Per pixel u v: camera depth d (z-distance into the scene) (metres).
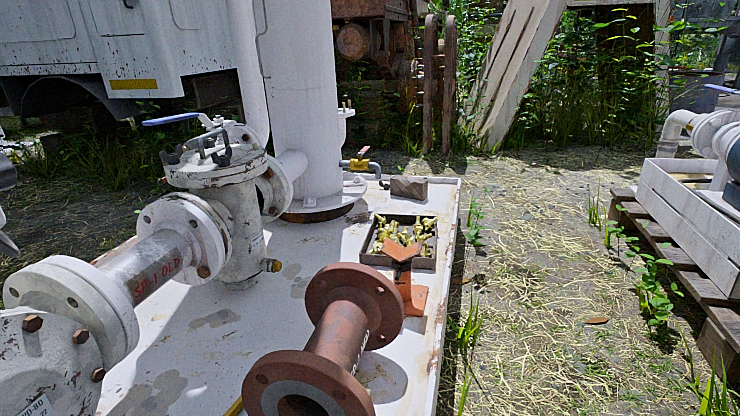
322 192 1.294
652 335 1.014
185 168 0.784
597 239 1.485
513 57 2.551
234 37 1.370
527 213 1.723
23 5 1.967
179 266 0.713
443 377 0.920
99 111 2.888
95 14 1.886
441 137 2.829
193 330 0.830
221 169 0.770
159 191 2.203
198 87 2.331
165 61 1.901
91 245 1.628
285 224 1.291
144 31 1.853
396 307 0.674
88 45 1.967
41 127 4.293
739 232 0.908
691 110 2.794
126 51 1.923
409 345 0.761
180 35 1.952
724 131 1.116
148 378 0.715
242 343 0.787
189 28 1.999
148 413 0.646
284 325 0.831
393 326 0.693
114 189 2.216
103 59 1.977
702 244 1.047
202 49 2.114
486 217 1.704
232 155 0.833
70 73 2.068
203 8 2.100
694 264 1.073
